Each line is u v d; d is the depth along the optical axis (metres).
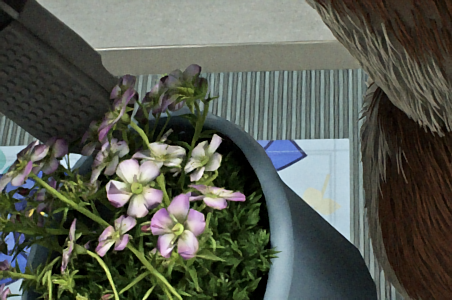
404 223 0.372
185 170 0.319
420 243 0.361
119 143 0.343
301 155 0.759
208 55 0.819
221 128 0.370
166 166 0.317
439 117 0.330
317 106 0.780
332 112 0.776
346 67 0.801
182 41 1.947
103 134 0.322
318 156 0.757
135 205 0.304
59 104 0.362
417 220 0.362
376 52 0.310
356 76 0.790
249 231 0.347
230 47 0.821
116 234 0.311
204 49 0.822
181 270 0.332
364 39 0.309
